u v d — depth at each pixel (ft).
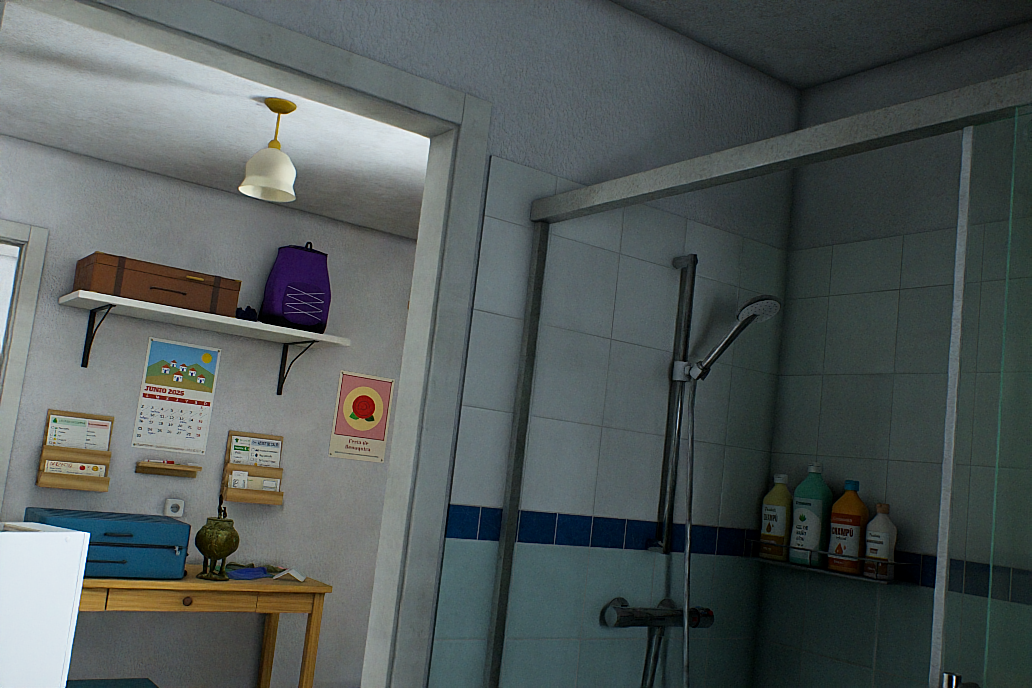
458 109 6.701
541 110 7.152
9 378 13.049
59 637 9.954
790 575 8.041
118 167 13.958
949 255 7.337
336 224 15.840
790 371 8.374
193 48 5.833
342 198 14.437
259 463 14.898
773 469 8.355
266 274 15.148
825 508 7.587
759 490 8.301
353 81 6.259
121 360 13.898
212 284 13.402
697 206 8.027
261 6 5.969
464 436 6.661
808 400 8.173
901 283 7.632
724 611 8.018
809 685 7.729
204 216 14.632
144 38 5.767
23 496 13.135
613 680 7.332
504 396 6.857
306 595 13.577
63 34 9.449
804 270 8.425
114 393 13.831
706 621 7.510
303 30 6.119
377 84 6.356
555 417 7.103
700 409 7.936
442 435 6.548
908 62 7.934
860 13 7.316
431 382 6.513
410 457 6.492
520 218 6.983
